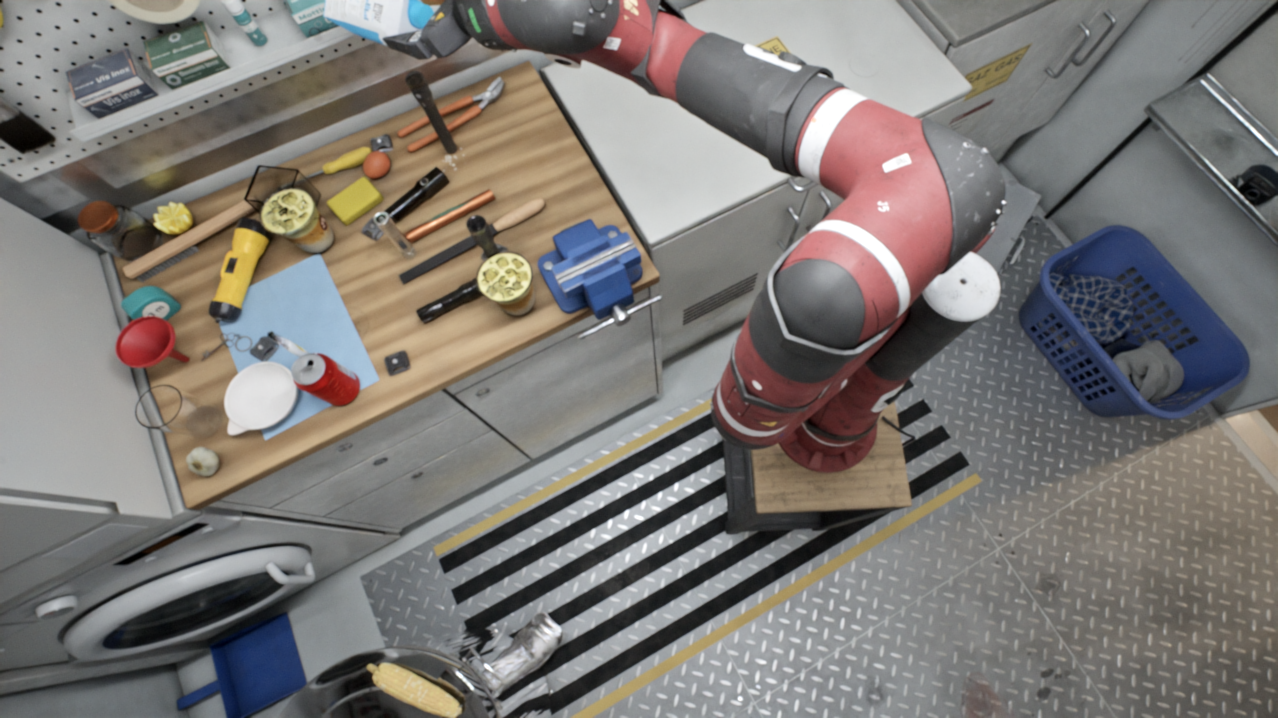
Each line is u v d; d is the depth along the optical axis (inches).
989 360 79.56
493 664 53.60
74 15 32.69
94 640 46.75
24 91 34.49
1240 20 56.76
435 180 45.45
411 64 45.82
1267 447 75.80
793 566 71.45
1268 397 70.76
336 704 45.15
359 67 44.01
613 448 76.02
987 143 74.39
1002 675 67.75
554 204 46.11
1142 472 74.86
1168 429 76.57
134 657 59.43
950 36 50.46
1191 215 68.92
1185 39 61.42
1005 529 72.76
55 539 33.90
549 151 47.65
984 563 71.53
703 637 69.06
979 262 24.98
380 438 45.54
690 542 72.35
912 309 26.18
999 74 59.39
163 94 35.37
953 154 19.13
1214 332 70.39
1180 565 71.39
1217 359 70.98
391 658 46.22
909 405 77.67
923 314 25.58
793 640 68.96
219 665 66.94
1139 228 75.19
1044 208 86.50
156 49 34.39
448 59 46.97
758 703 66.95
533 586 70.84
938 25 51.03
